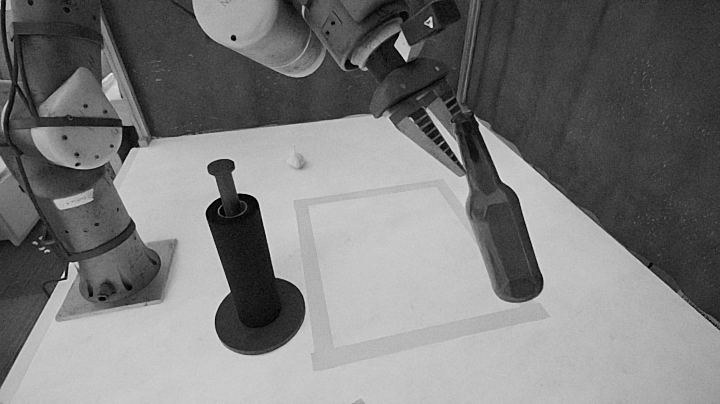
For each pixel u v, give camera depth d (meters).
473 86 1.501
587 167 0.975
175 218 1.003
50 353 0.688
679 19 0.723
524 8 1.137
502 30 1.276
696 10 0.691
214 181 1.147
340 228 0.963
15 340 1.648
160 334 0.718
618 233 0.912
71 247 0.697
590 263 0.856
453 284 0.810
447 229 0.956
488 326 0.725
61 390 0.633
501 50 1.304
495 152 1.274
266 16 0.395
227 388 0.633
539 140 1.155
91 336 0.716
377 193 1.086
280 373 0.653
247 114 1.414
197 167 1.214
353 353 0.682
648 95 0.806
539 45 1.115
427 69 0.417
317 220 0.990
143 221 0.994
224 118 1.418
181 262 0.871
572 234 0.936
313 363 0.667
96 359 0.678
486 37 1.374
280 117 1.465
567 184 1.076
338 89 1.437
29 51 0.520
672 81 0.745
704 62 0.682
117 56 1.176
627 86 0.836
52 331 0.726
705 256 0.732
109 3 1.136
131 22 1.164
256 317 0.689
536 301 0.772
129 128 1.701
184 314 0.755
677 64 0.733
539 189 1.095
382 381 0.640
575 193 1.029
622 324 0.726
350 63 0.452
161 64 1.246
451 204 1.040
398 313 0.751
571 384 0.633
